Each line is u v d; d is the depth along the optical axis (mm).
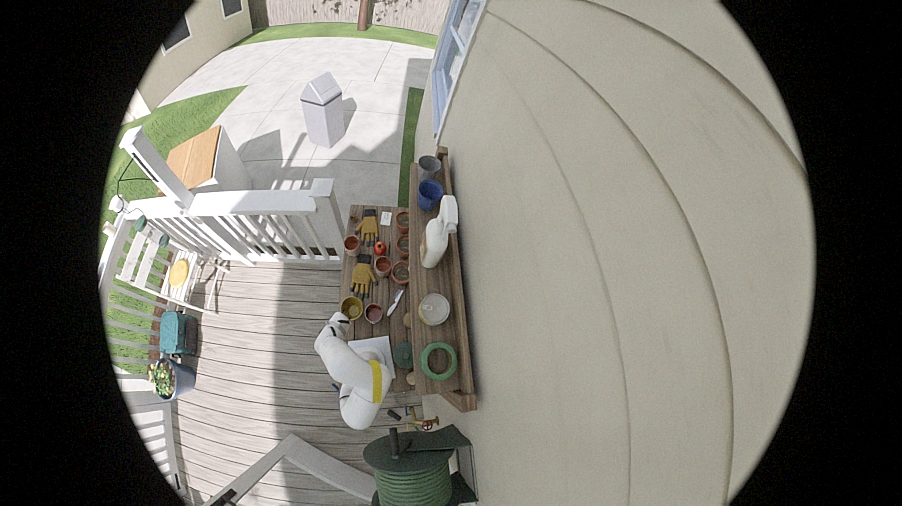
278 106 2162
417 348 549
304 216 1008
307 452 934
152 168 310
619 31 140
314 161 2021
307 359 1327
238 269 1329
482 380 516
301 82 2524
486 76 525
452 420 745
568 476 201
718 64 54
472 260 619
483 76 544
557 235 298
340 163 2126
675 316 131
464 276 667
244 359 1102
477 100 598
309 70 2735
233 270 1304
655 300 153
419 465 444
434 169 788
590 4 160
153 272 638
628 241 186
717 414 69
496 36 448
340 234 1193
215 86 1860
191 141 812
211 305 1107
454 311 607
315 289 1561
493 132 500
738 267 76
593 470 171
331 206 944
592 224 233
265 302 1348
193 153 801
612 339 200
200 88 1703
